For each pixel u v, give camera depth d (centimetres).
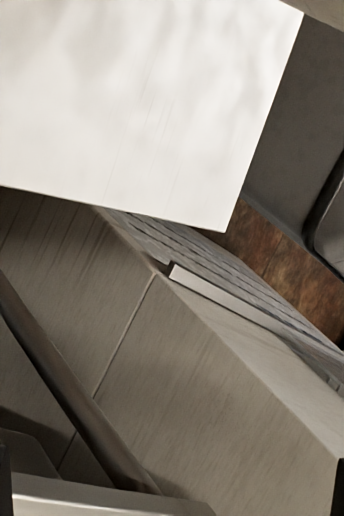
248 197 132.4
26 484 59.3
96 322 108.4
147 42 53.4
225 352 91.8
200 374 93.6
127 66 53.2
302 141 123.3
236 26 58.1
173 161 59.9
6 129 49.1
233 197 66.3
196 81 57.9
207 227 65.8
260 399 86.8
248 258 212.9
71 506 61.8
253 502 84.0
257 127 64.5
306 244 118.4
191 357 95.2
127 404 100.6
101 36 50.7
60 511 61.1
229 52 58.8
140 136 56.7
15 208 129.0
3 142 49.3
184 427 93.3
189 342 96.0
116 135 55.2
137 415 99.0
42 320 116.8
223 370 91.4
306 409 89.8
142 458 96.7
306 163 121.6
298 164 122.6
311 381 110.0
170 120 57.9
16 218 128.0
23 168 51.2
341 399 114.2
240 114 62.5
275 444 84.0
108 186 56.8
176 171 60.6
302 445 81.6
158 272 103.8
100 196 56.7
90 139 53.9
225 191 65.3
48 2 47.0
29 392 115.0
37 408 112.8
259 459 84.9
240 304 116.7
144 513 69.2
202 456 90.4
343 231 113.7
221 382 91.2
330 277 245.4
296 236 126.2
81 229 115.6
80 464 103.9
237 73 60.3
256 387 87.6
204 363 93.6
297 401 90.4
